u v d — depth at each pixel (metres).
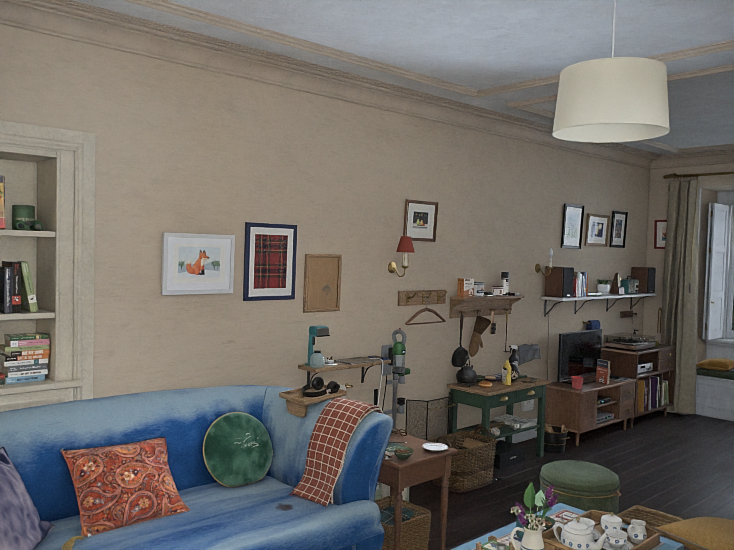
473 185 5.418
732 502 4.646
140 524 3.010
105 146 3.420
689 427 6.683
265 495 3.395
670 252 7.137
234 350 3.993
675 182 7.112
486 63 3.879
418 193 4.990
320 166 4.358
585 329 6.716
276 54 3.798
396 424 4.956
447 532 4.020
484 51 3.649
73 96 3.303
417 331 5.059
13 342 3.230
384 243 4.781
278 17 3.199
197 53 3.720
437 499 4.552
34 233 3.215
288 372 4.268
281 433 3.676
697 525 3.480
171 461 3.423
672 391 7.111
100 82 3.387
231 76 3.887
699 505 4.572
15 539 2.626
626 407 6.406
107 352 3.480
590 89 2.289
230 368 3.980
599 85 2.272
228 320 3.955
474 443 4.996
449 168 5.211
